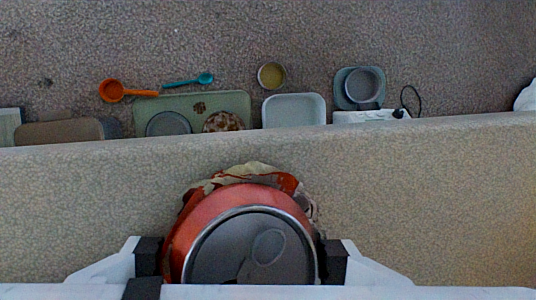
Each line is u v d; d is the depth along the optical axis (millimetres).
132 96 1023
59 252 156
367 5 1110
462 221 192
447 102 1211
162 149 158
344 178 176
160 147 159
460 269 197
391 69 1156
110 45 992
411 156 181
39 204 152
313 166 172
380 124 189
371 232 183
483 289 106
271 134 171
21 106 974
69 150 154
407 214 185
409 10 1138
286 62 1090
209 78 1051
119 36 993
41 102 982
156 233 163
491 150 189
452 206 190
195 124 1064
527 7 1214
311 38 1093
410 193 184
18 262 154
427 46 1167
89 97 1002
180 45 1026
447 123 185
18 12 940
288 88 1103
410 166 182
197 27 1028
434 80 1190
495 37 1208
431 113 1206
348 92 1128
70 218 155
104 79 1002
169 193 161
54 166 151
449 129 183
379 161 178
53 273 157
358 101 1108
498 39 1212
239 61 1063
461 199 190
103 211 157
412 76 1173
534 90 1175
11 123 882
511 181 194
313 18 1085
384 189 181
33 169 149
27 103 972
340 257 138
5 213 150
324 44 1103
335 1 1090
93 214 156
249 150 165
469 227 194
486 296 101
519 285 206
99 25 980
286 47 1083
